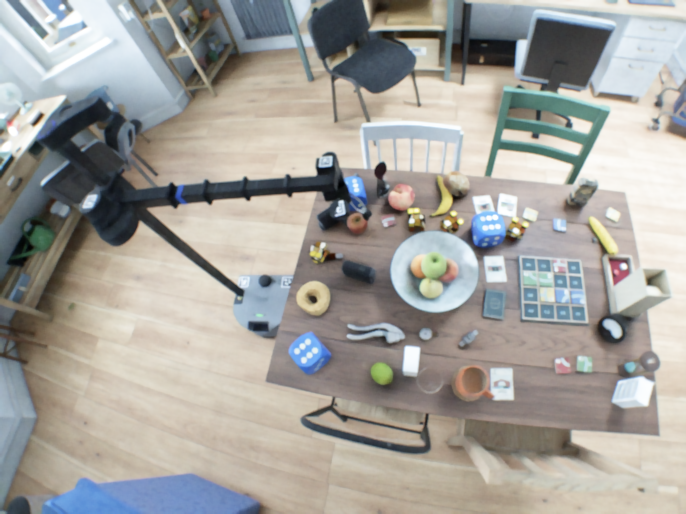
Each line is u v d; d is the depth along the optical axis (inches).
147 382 72.50
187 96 118.67
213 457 63.03
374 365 37.63
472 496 53.16
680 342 57.13
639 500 47.03
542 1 69.27
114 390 72.71
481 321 39.39
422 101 98.66
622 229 41.16
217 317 77.32
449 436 58.69
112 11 81.27
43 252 85.91
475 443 37.85
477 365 37.21
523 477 25.67
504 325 38.68
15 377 75.38
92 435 68.24
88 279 89.49
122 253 91.41
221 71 125.82
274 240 84.35
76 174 68.57
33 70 83.26
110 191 36.51
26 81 84.57
